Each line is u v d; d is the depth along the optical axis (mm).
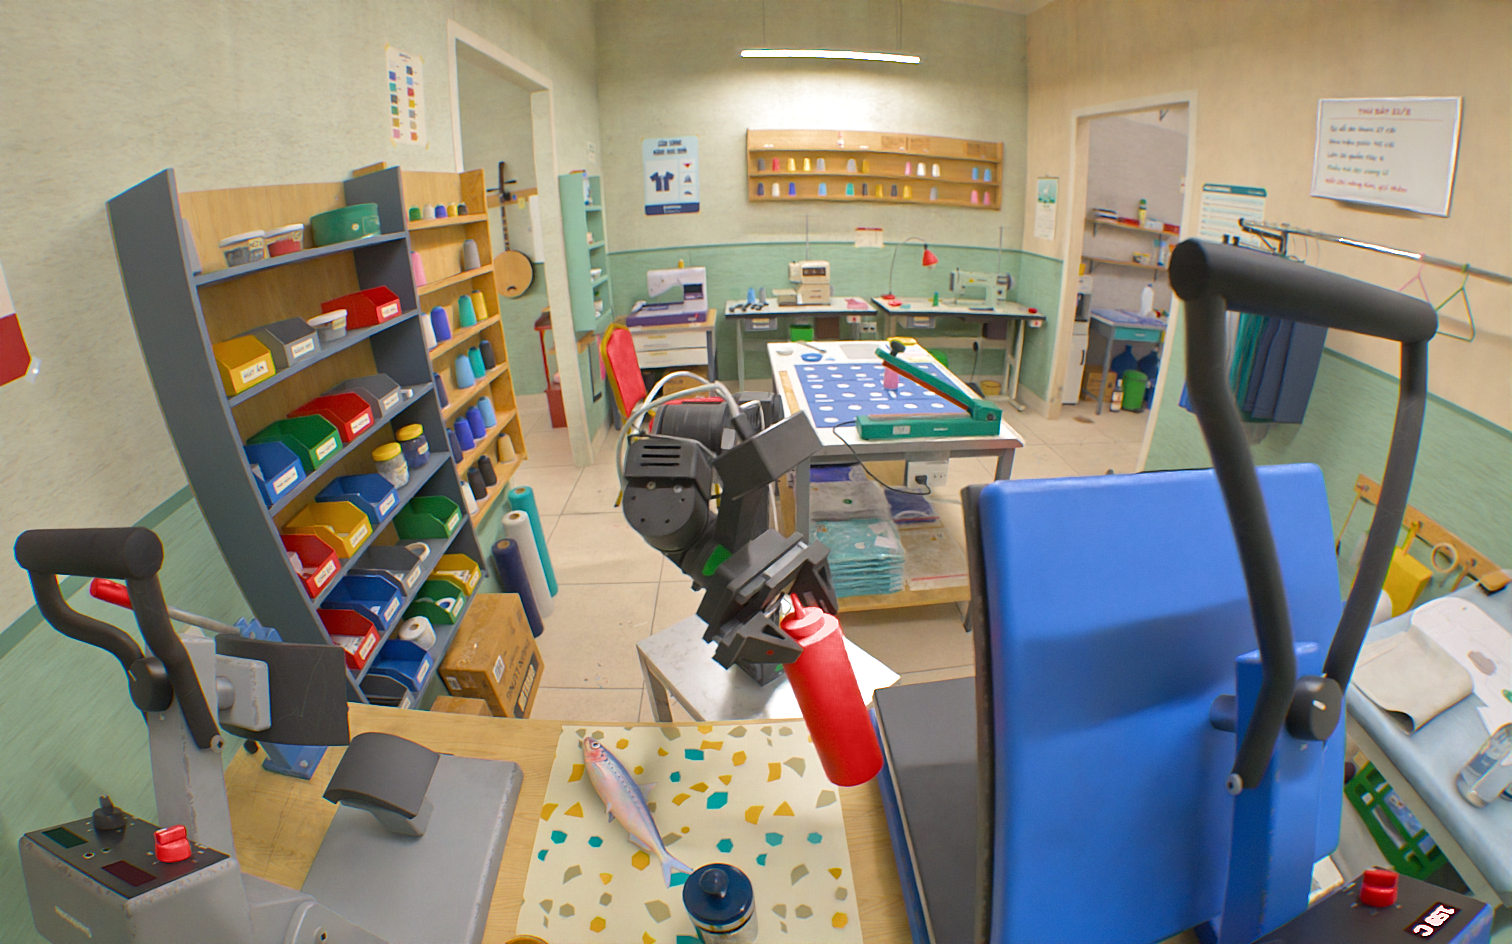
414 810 475
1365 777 862
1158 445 2606
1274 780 225
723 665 426
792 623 442
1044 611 322
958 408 1825
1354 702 579
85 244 382
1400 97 850
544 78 2222
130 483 501
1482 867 277
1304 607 324
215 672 290
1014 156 3583
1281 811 219
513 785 623
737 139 3496
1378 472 1255
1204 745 302
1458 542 921
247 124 646
